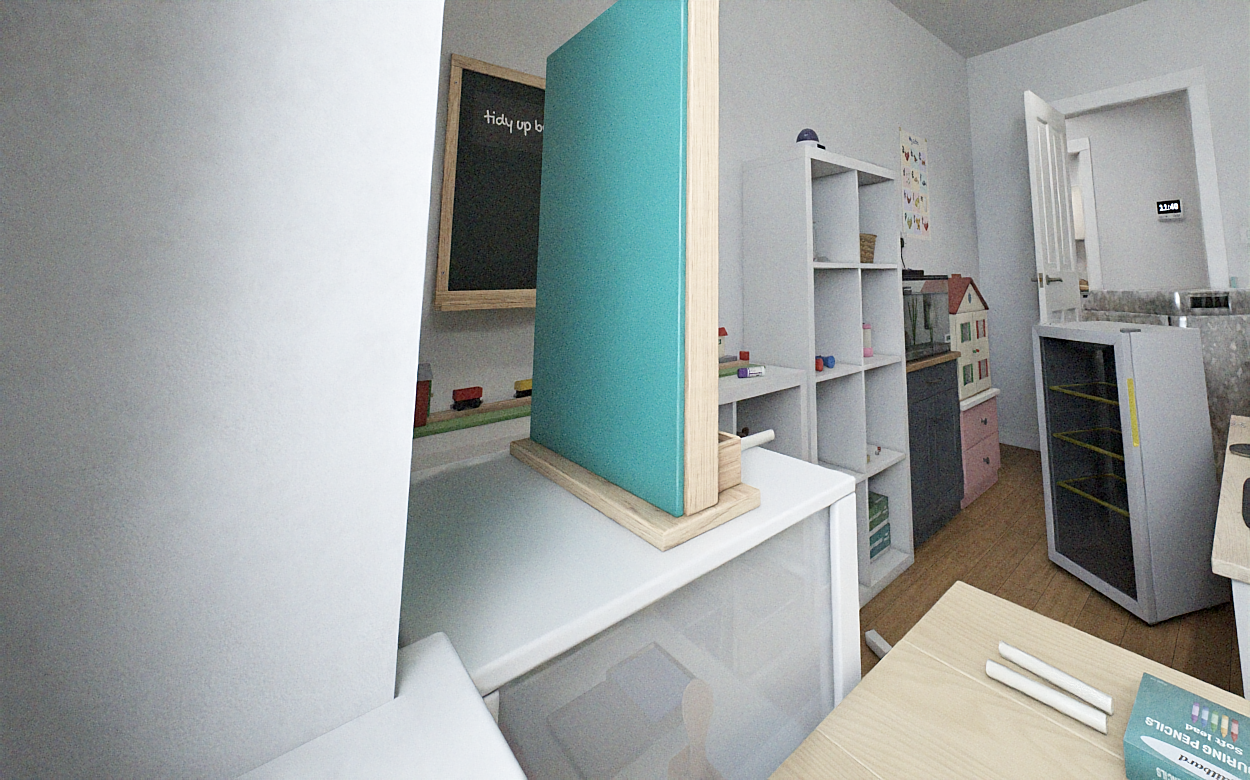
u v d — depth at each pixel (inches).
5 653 6.19
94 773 6.57
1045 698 17.99
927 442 105.15
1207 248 129.86
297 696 7.96
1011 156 166.63
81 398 6.76
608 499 17.75
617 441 19.02
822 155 85.32
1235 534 48.28
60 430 6.62
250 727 7.57
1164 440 80.69
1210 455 82.99
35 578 6.39
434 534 16.68
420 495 19.82
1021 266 161.75
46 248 6.67
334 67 9.00
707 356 17.39
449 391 56.88
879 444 99.95
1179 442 81.50
